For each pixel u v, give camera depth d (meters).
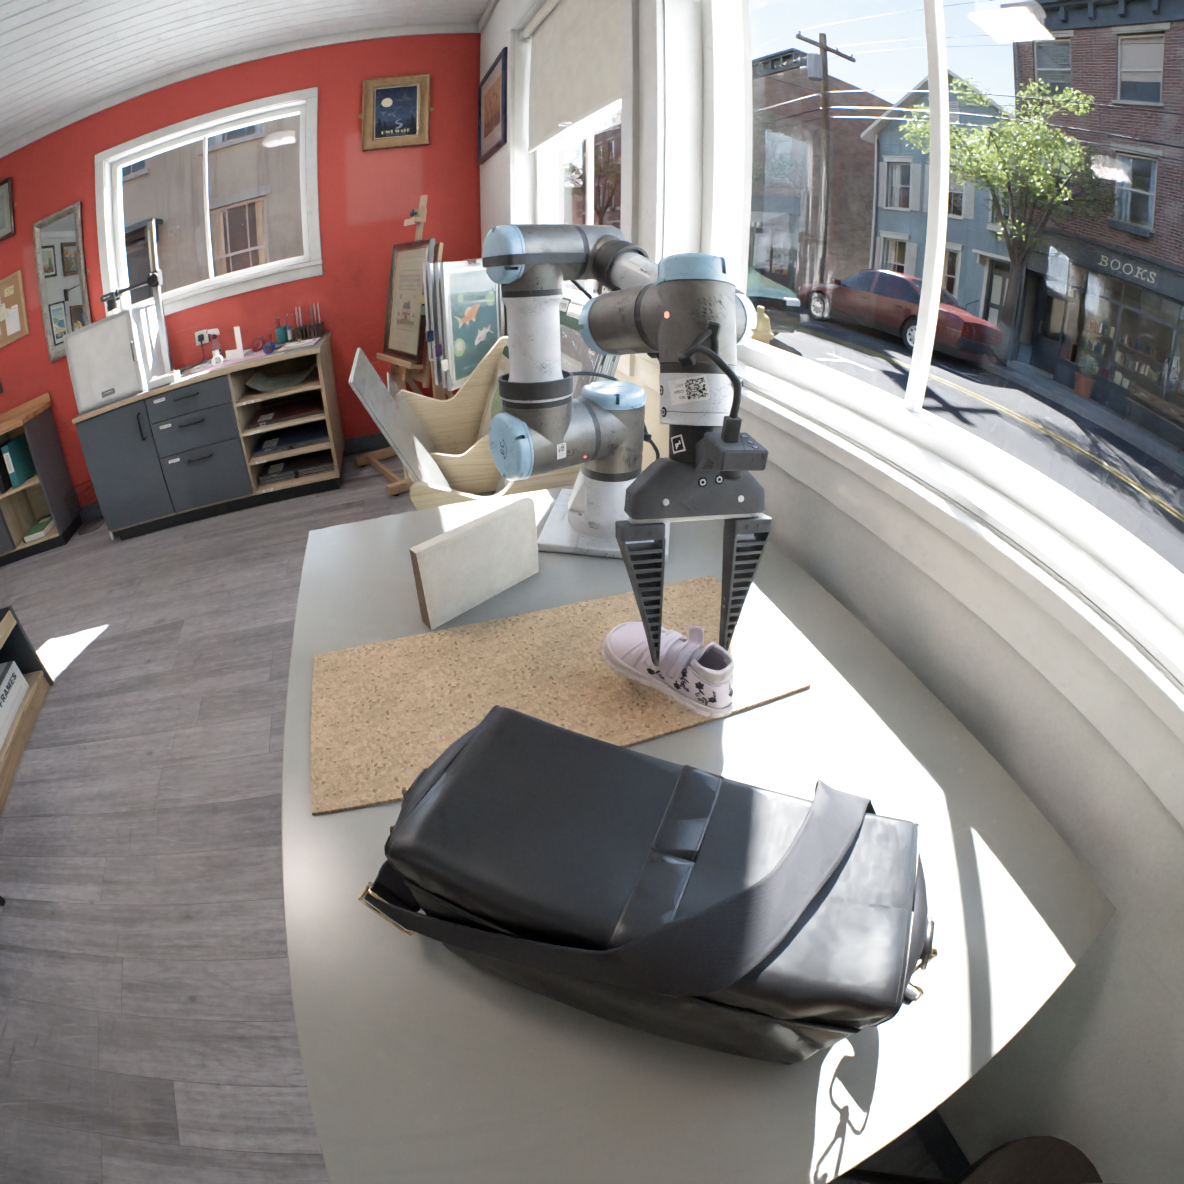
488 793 0.279
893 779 0.458
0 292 1.593
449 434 1.726
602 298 0.463
